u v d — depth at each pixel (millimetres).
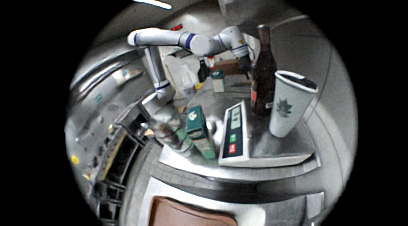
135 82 1684
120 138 1046
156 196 191
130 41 192
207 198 214
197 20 864
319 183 76
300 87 71
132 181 1031
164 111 263
